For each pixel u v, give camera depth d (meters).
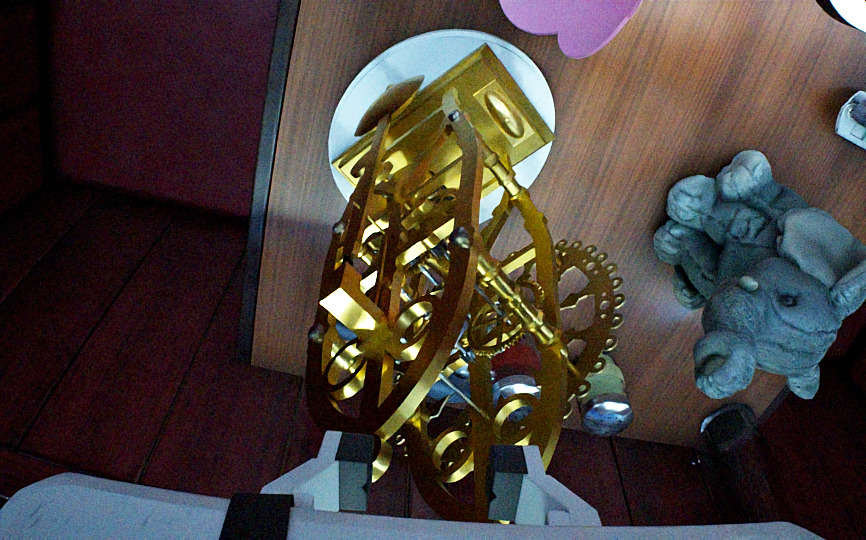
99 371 0.626
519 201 0.427
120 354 0.656
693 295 0.573
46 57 0.851
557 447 0.738
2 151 0.716
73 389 0.594
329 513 0.125
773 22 0.464
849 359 1.162
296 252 0.614
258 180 0.565
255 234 0.601
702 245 0.549
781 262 0.436
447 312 0.231
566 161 0.552
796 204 0.500
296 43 0.487
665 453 0.779
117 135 0.836
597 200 0.576
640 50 0.487
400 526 0.123
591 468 0.722
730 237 0.503
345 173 0.516
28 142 0.772
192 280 0.802
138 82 0.788
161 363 0.666
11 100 0.701
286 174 0.562
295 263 0.622
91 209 0.865
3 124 0.710
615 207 0.580
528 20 0.440
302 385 0.716
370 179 0.332
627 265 0.620
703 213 0.536
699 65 0.492
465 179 0.313
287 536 0.116
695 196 0.534
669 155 0.546
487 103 0.469
